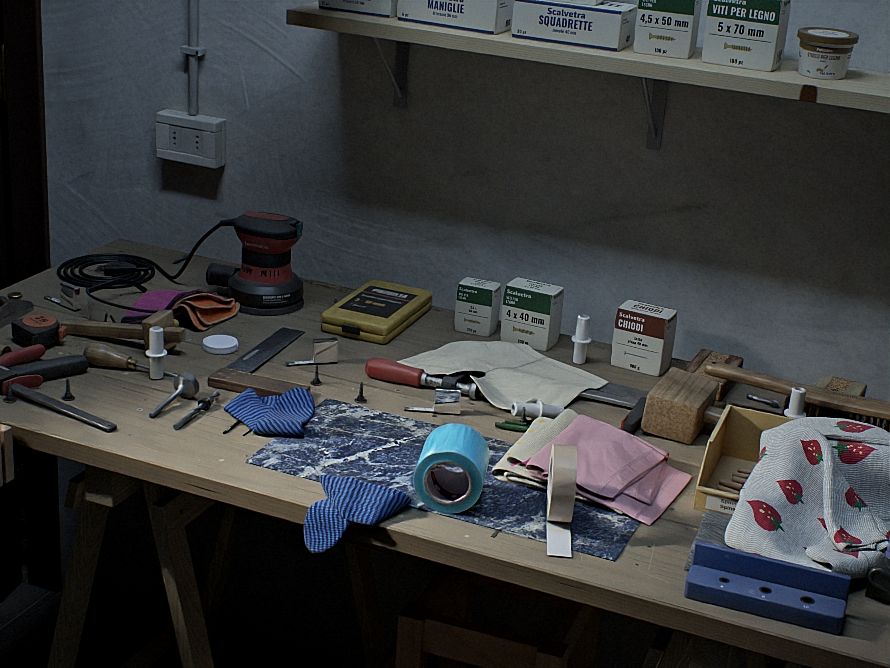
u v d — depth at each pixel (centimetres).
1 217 270.1
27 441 188.8
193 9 241.4
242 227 227.4
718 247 220.3
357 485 173.2
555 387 208.2
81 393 198.9
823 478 177.3
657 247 224.4
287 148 245.0
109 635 285.3
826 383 212.1
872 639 155.3
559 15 205.0
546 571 163.9
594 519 175.3
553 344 226.2
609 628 250.0
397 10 215.1
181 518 195.2
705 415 198.3
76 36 254.3
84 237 268.0
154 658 251.4
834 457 176.2
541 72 223.0
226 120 247.9
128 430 189.4
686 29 200.8
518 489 181.1
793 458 176.7
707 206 219.3
